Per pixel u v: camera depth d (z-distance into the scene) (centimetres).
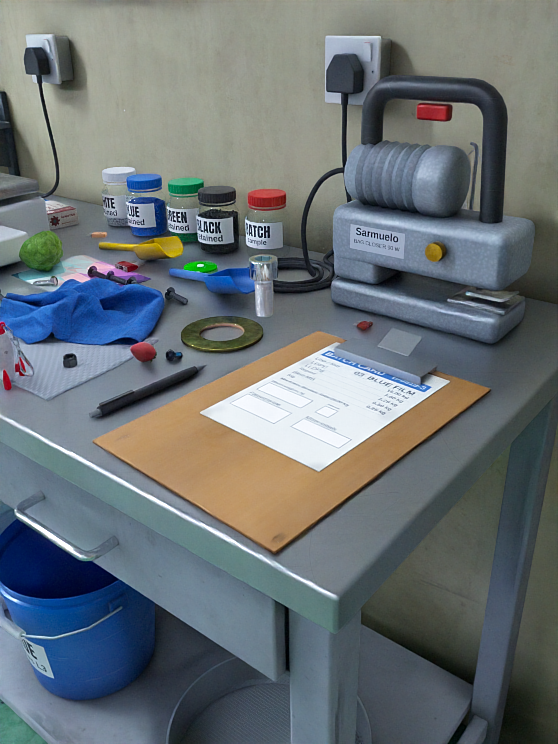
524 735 127.2
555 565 109.8
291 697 62.7
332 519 54.5
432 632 132.3
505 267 77.1
